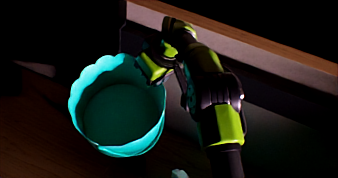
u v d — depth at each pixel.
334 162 1.112
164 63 0.958
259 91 1.046
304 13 0.742
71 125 1.272
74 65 1.332
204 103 0.714
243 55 1.069
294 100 1.018
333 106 0.997
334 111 0.989
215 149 0.706
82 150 1.216
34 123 1.268
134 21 1.156
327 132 1.024
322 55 0.672
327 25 0.724
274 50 0.696
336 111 0.988
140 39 1.119
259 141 1.180
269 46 0.696
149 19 1.133
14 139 1.226
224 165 0.700
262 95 1.048
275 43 0.689
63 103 1.326
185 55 0.793
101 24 1.127
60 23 1.207
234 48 1.070
